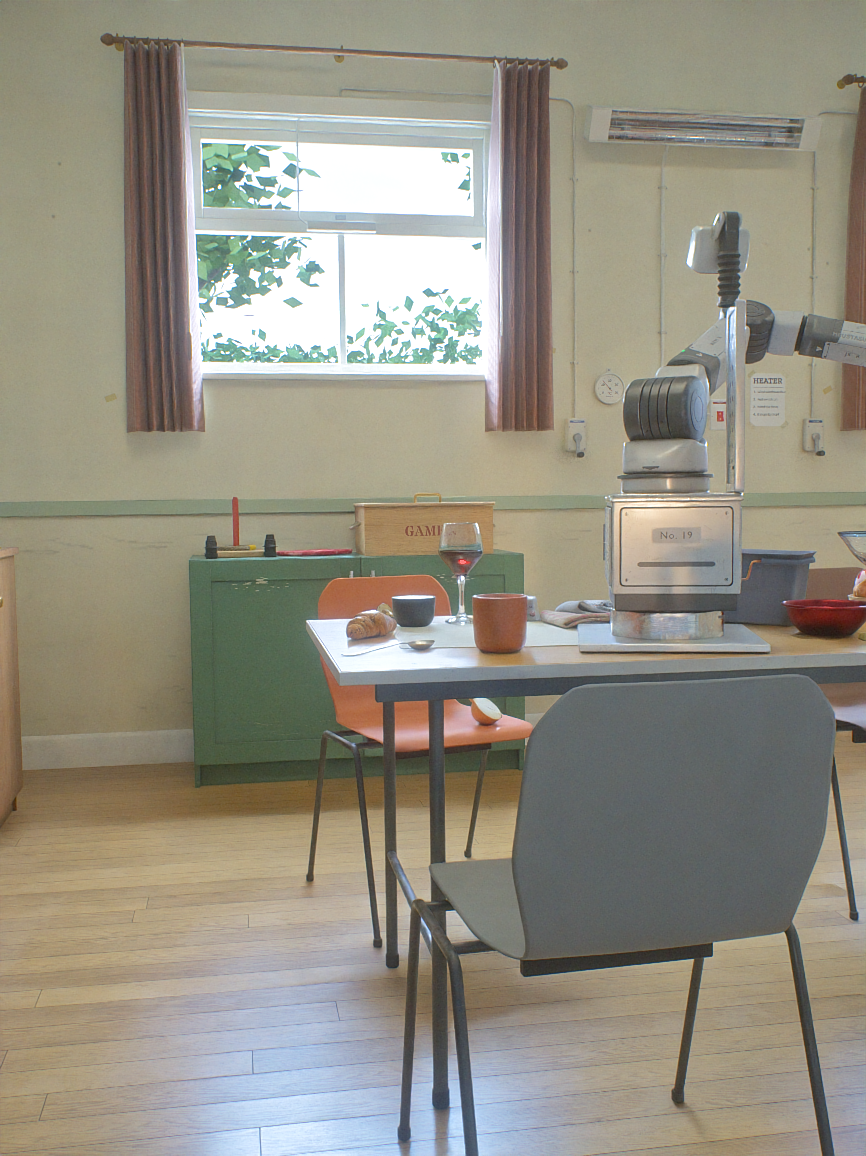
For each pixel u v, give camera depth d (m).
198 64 4.138
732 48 4.472
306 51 4.085
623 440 4.506
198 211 4.218
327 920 2.645
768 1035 2.053
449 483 4.400
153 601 4.242
